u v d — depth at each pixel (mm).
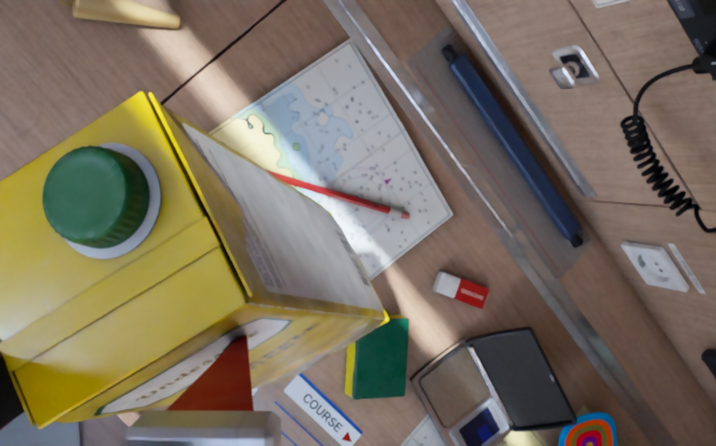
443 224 850
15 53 684
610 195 837
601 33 666
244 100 761
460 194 855
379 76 811
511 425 881
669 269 838
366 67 800
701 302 853
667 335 971
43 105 695
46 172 229
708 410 1008
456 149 849
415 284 842
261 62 765
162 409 750
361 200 797
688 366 987
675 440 991
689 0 539
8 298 226
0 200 231
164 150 222
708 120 642
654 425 975
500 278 881
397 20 816
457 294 848
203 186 224
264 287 232
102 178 211
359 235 807
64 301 222
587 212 904
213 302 213
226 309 212
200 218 217
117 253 219
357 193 803
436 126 839
